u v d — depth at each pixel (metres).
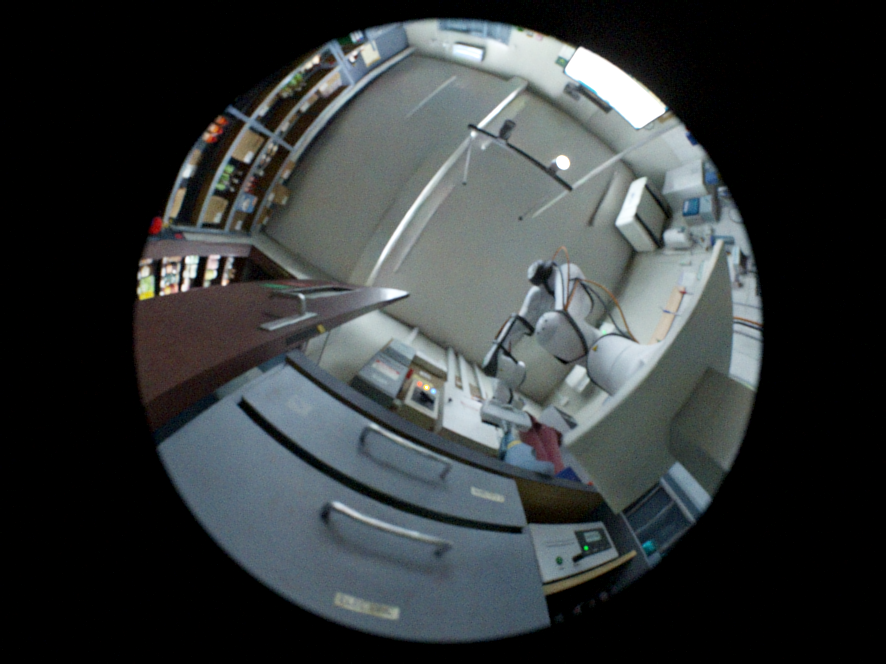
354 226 2.061
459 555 0.137
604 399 1.621
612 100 0.279
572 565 0.166
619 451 0.134
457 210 2.015
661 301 1.369
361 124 1.666
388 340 1.649
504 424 0.614
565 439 0.135
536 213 1.872
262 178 1.327
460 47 0.858
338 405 0.264
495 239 2.087
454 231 2.076
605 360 0.295
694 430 0.091
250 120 0.509
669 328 1.182
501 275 2.184
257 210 1.436
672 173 1.001
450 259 2.154
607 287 2.165
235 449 0.106
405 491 0.198
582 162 1.744
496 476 0.302
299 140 1.205
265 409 0.172
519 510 0.239
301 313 0.431
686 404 0.120
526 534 0.204
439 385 1.433
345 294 0.942
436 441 0.316
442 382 1.502
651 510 0.535
